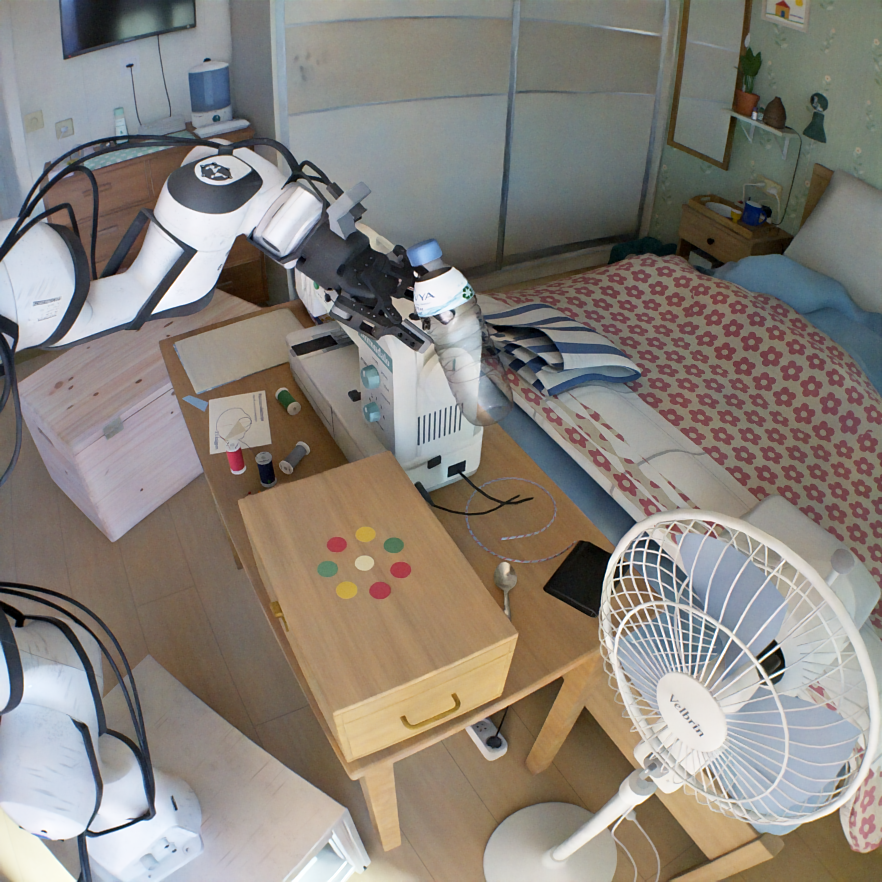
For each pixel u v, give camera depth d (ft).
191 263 1.949
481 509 3.080
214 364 3.908
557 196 9.302
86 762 1.575
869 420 4.194
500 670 2.160
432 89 7.053
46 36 5.502
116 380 5.594
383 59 6.485
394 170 7.587
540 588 2.739
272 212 2.055
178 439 6.067
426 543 2.292
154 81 6.818
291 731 4.525
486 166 8.202
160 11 5.901
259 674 4.890
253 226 2.091
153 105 7.044
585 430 3.942
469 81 7.199
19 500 6.154
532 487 3.194
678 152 9.207
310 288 3.250
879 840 2.260
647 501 3.524
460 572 2.198
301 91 6.299
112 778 1.735
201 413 3.570
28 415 5.511
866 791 2.273
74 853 2.143
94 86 6.388
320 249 2.095
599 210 9.912
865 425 4.199
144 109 7.011
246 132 6.642
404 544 2.286
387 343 2.487
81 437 5.006
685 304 5.541
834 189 6.385
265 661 4.987
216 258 2.003
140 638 5.042
